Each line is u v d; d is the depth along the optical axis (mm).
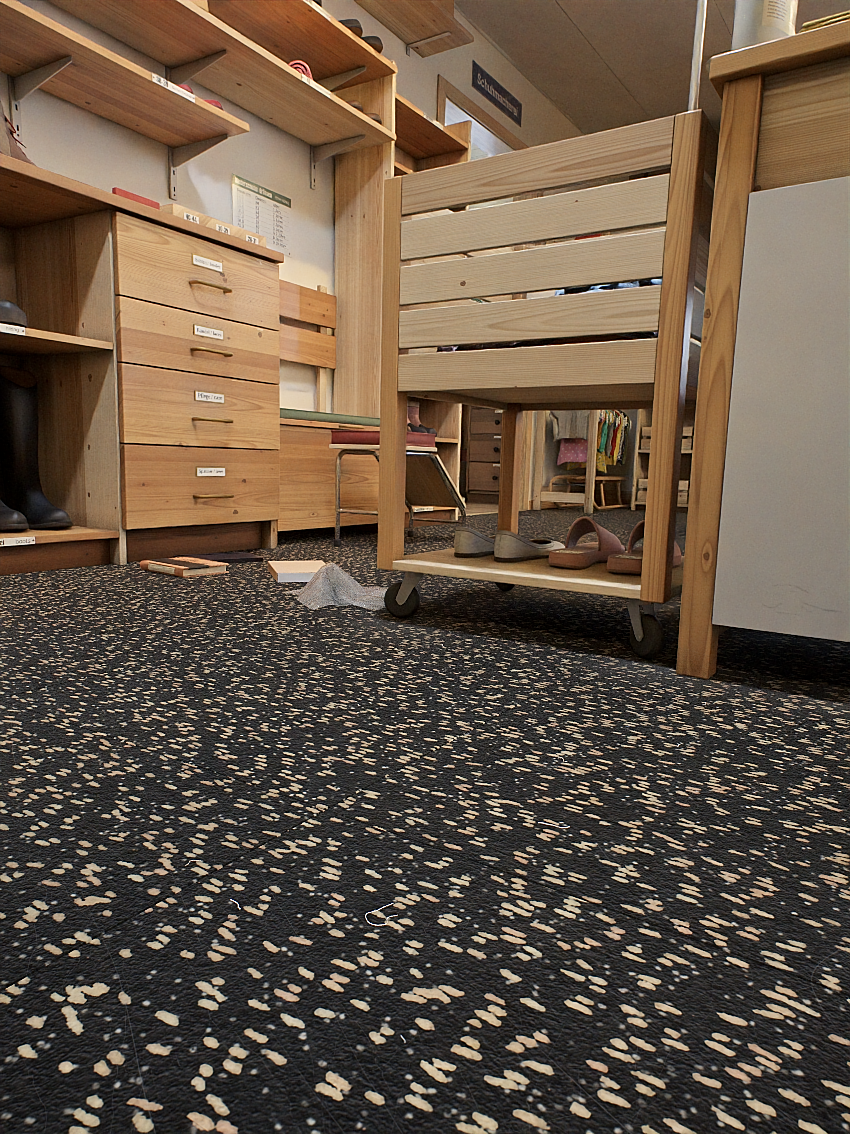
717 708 961
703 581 1077
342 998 428
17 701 915
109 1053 387
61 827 613
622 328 1131
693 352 1141
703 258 1133
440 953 468
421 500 2958
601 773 746
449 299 1282
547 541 1594
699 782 733
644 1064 389
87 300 1997
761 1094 374
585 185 5290
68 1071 376
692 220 1066
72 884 534
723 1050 400
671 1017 422
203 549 2311
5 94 2123
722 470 1050
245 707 911
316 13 2595
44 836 598
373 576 1964
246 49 2377
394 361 1350
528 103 4518
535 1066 385
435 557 1465
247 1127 347
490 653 1202
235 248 2229
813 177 975
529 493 5045
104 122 2361
